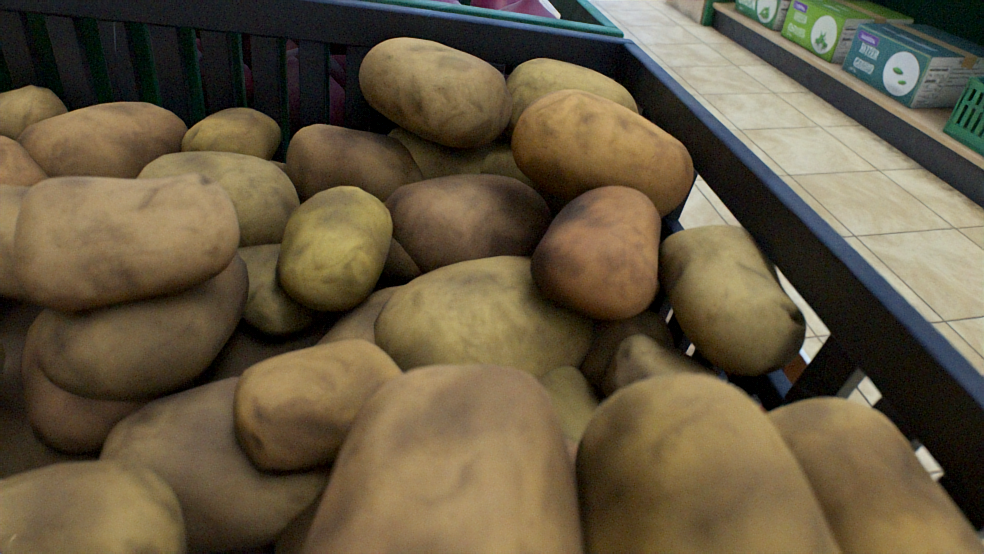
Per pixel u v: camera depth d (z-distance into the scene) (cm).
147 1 30.7
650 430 11.6
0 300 26.9
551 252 21.4
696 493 10.4
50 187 17.5
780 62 229.4
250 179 27.2
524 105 32.3
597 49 36.4
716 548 9.8
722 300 19.4
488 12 36.6
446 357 21.3
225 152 28.9
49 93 31.4
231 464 18.1
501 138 36.1
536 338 22.9
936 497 11.9
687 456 10.8
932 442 14.6
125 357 18.8
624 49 35.9
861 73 189.0
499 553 9.8
